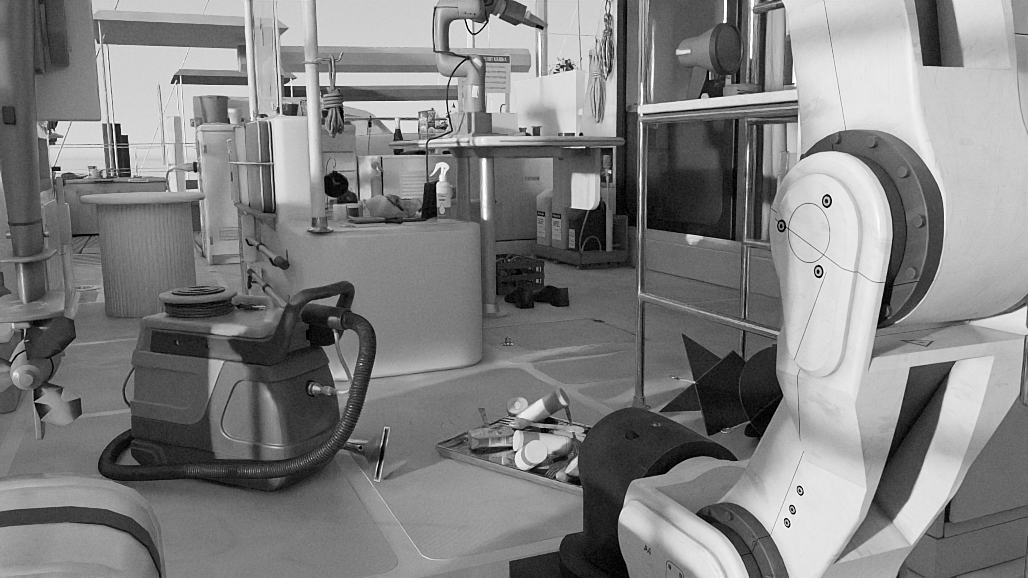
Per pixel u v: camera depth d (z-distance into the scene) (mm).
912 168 549
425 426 2118
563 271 4844
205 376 1709
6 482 763
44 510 713
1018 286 595
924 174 550
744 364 2063
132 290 3563
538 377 2573
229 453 1709
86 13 1427
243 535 1521
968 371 645
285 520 1581
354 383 1560
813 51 642
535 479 1740
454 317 2636
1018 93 598
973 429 644
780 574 709
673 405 2188
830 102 630
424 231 2562
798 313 609
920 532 698
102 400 2375
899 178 559
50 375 1349
